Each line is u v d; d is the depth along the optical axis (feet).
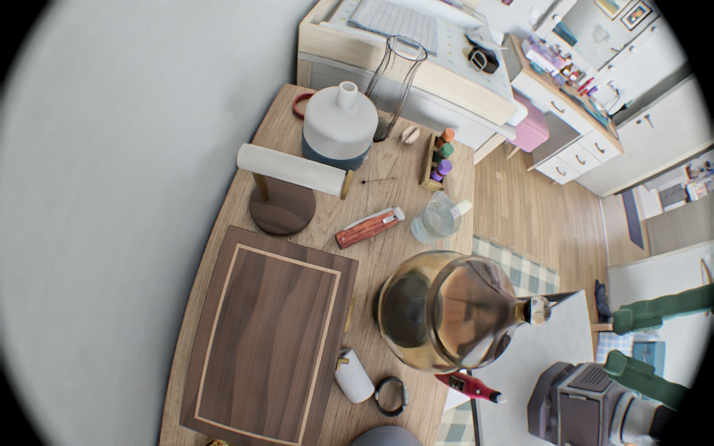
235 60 0.981
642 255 6.714
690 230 4.966
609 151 3.917
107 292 0.583
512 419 1.432
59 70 0.249
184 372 0.994
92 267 0.506
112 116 0.457
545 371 1.585
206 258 1.192
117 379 0.628
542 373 1.581
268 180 1.335
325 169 0.920
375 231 1.351
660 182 7.941
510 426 1.411
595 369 1.256
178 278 1.084
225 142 1.223
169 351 1.067
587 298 5.157
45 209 0.318
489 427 1.389
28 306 0.277
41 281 0.321
